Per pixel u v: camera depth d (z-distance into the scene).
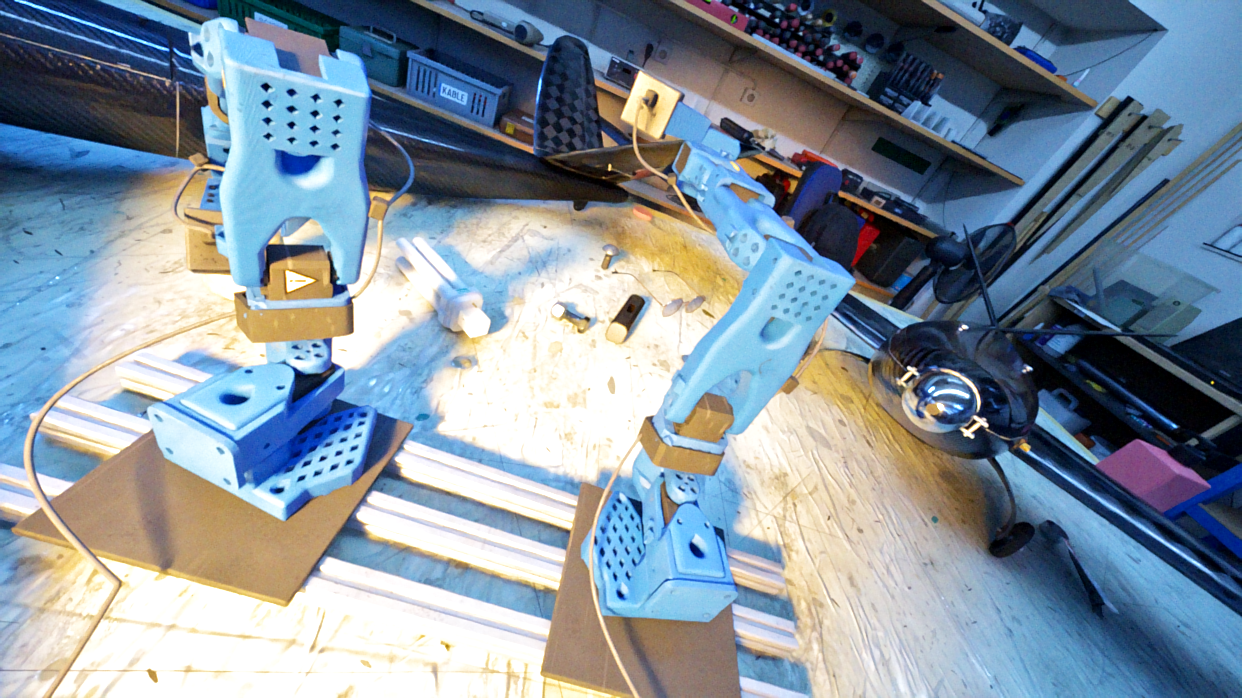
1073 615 0.517
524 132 1.967
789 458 0.542
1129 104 1.880
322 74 0.190
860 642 0.379
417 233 0.616
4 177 0.414
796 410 0.638
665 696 0.266
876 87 2.098
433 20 2.061
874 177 2.549
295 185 0.211
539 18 2.074
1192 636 0.577
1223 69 1.845
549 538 0.344
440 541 0.292
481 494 0.341
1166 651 0.532
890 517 0.528
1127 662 0.489
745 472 0.491
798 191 1.780
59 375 0.300
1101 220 2.238
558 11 2.060
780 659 0.340
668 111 0.369
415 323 0.474
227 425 0.224
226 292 0.401
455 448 0.374
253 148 0.188
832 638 0.371
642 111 0.374
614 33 2.115
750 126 2.373
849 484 0.548
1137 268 2.045
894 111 2.108
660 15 2.076
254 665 0.229
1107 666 0.472
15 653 0.203
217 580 0.229
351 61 0.209
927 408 0.268
